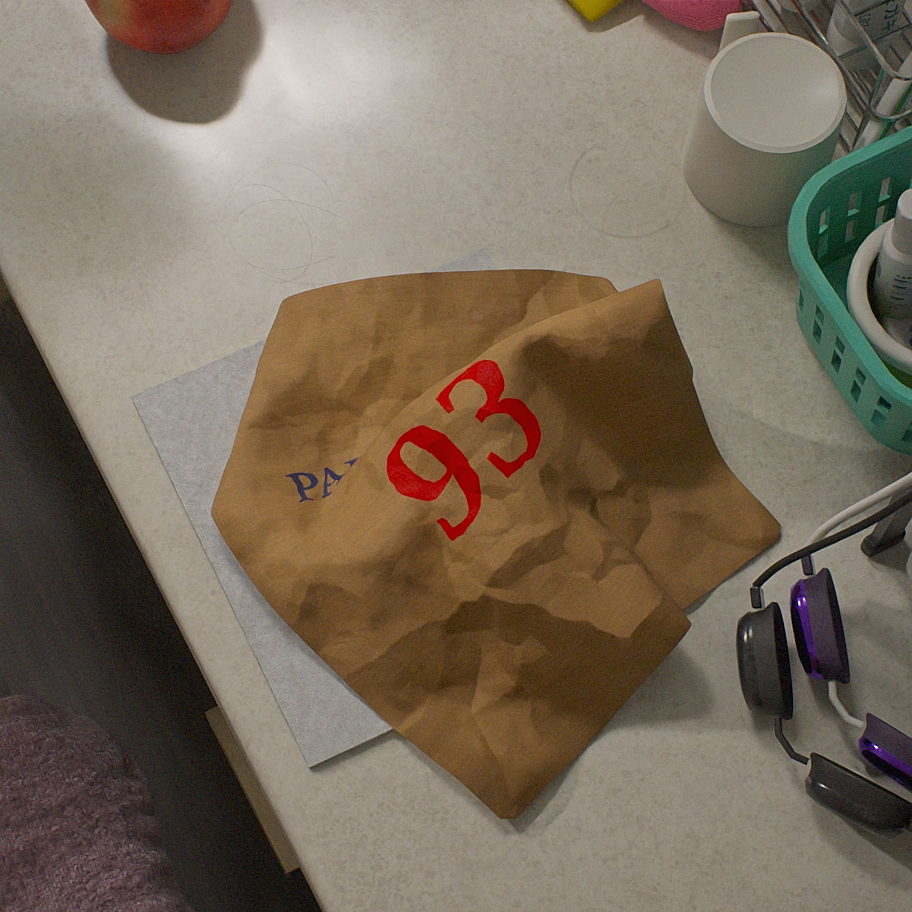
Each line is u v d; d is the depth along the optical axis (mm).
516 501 1012
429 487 1033
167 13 1121
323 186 1152
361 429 1092
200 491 1079
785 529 1082
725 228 1147
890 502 1022
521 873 1013
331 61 1182
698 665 1054
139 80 1175
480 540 1018
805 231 1045
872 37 1141
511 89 1177
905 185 1103
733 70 1098
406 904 1007
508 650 1034
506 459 1015
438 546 1032
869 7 1087
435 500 1031
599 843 1019
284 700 1039
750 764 1035
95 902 1319
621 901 1009
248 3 1195
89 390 1104
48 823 1338
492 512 1015
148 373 1108
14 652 1853
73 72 1176
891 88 1109
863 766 1036
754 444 1099
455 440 1022
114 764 1379
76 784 1348
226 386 1101
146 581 1880
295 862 1537
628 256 1139
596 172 1158
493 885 1011
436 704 1037
